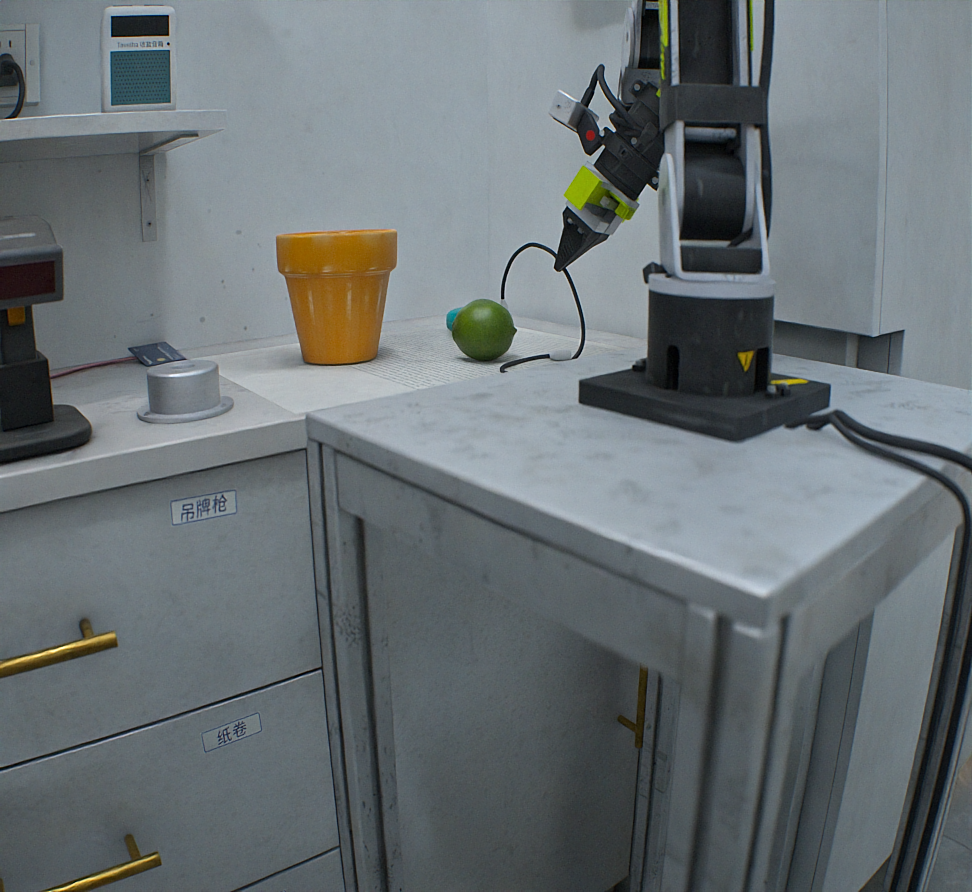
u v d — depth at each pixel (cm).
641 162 78.1
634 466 45.4
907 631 93.9
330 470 56.2
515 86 120.3
